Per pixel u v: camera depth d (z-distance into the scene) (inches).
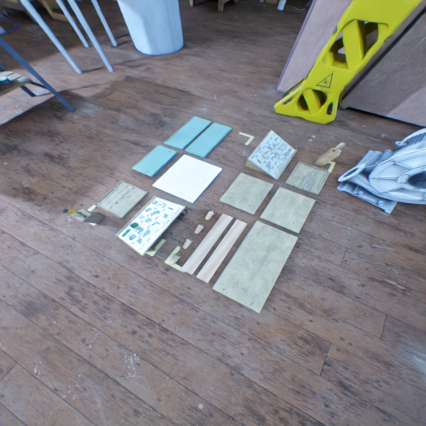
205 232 35.95
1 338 28.05
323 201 39.19
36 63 65.12
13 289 31.22
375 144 46.90
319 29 39.95
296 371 26.28
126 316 29.39
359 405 24.65
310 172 42.50
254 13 85.85
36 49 69.83
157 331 28.47
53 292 31.00
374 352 27.27
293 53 46.31
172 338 28.06
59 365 26.57
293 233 35.87
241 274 31.49
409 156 26.39
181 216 37.54
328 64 36.56
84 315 29.46
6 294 30.86
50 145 46.70
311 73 39.07
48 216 37.53
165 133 48.75
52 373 26.16
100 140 47.55
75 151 45.78
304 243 34.95
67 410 24.42
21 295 30.80
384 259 33.55
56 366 26.52
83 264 33.14
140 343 27.77
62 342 27.83
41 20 47.16
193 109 53.36
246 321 29.09
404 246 34.67
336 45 37.44
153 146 46.58
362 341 27.89
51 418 24.07
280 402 24.78
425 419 24.03
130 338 28.06
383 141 47.40
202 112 52.74
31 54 68.08
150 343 27.77
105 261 33.38
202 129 48.57
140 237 32.26
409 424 23.82
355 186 39.88
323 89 41.35
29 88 58.15
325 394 25.16
